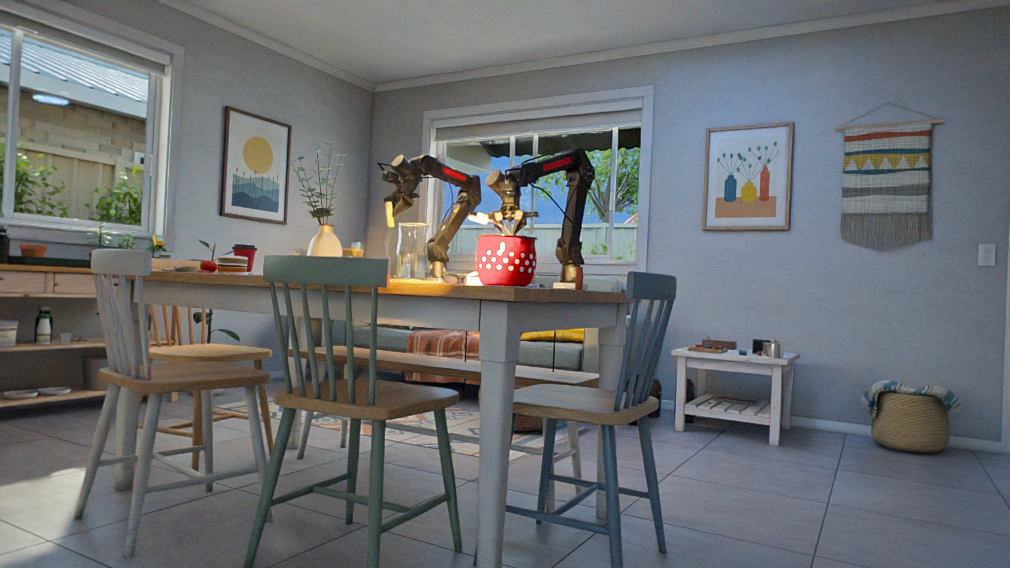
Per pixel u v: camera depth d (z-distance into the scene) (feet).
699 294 14.158
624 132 22.801
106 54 12.531
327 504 7.245
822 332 12.966
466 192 8.428
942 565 6.337
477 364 8.366
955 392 11.875
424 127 17.861
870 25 12.729
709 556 6.288
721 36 14.021
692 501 7.967
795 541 6.791
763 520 7.396
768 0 12.333
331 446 9.800
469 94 17.227
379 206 18.596
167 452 7.041
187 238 13.982
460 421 11.993
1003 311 11.572
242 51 15.003
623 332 7.236
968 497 8.695
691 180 14.321
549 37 14.629
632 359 13.158
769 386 13.411
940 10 12.152
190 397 13.183
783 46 13.490
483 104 16.963
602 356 7.198
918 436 11.044
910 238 12.247
